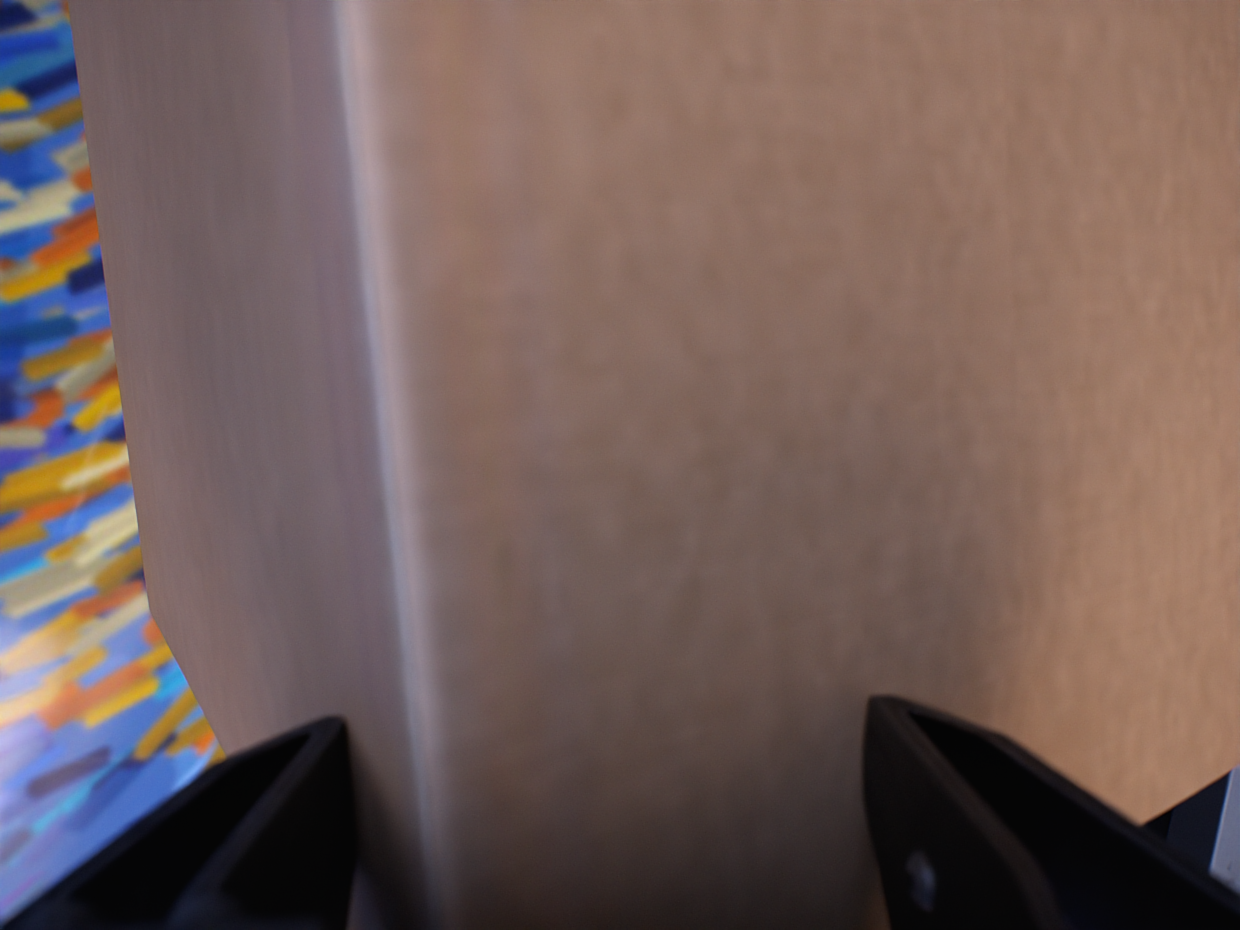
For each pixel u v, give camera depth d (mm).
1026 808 97
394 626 88
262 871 83
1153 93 148
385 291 82
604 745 96
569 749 94
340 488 99
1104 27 140
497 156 87
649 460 97
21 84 335
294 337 108
